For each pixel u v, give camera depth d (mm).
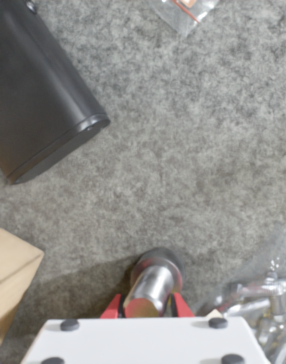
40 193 288
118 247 283
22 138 244
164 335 131
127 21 267
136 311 217
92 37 272
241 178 266
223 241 272
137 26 267
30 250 283
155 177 274
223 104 263
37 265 287
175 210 275
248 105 261
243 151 264
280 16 253
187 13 257
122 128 275
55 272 292
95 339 129
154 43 266
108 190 280
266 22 254
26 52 239
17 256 267
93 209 283
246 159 264
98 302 290
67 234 288
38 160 244
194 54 263
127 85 271
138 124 273
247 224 268
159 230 278
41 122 241
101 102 275
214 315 260
